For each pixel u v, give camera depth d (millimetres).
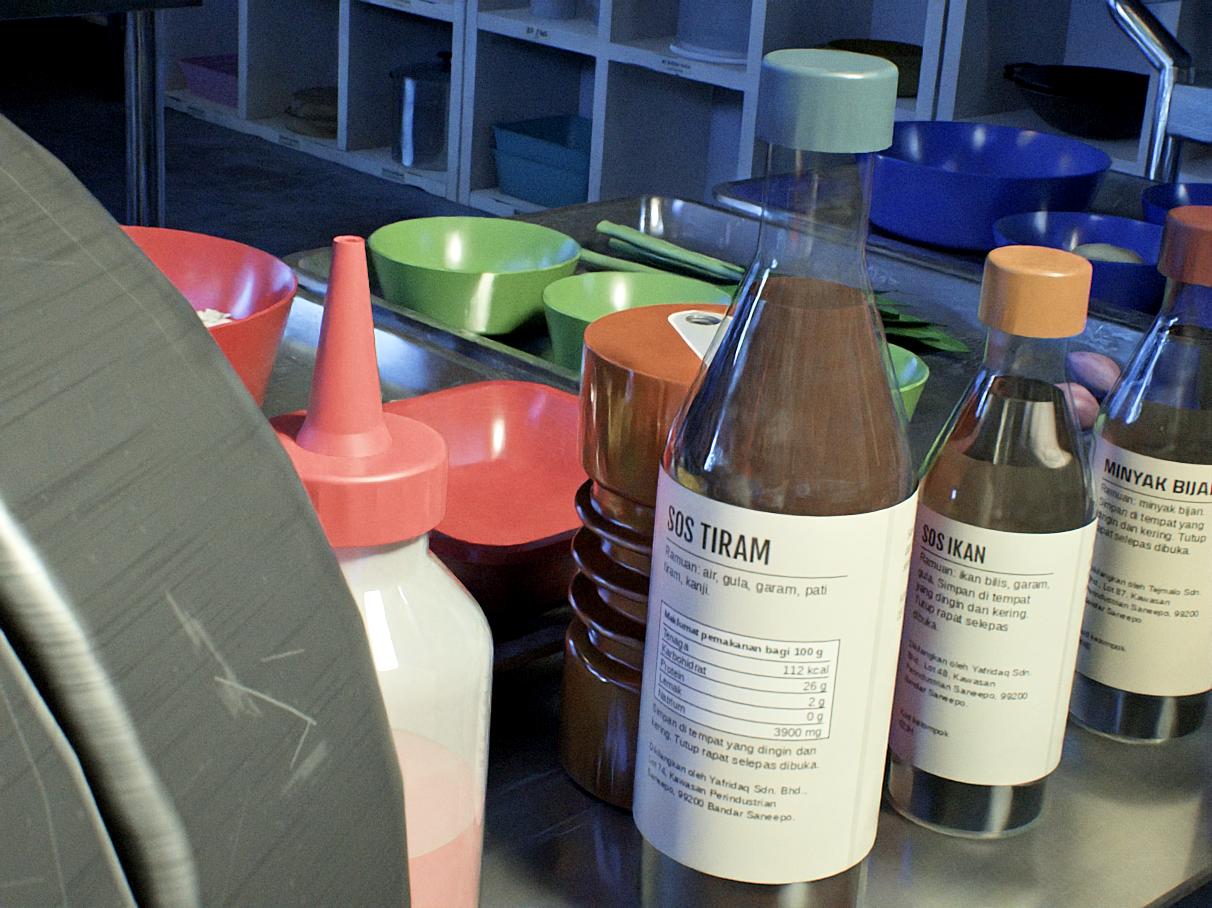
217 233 4243
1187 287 1175
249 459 127
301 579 127
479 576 682
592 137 4261
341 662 129
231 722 116
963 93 3606
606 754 594
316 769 124
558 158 4391
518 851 572
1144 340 997
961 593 566
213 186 4616
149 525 115
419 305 993
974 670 571
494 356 913
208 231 4254
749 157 3963
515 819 588
